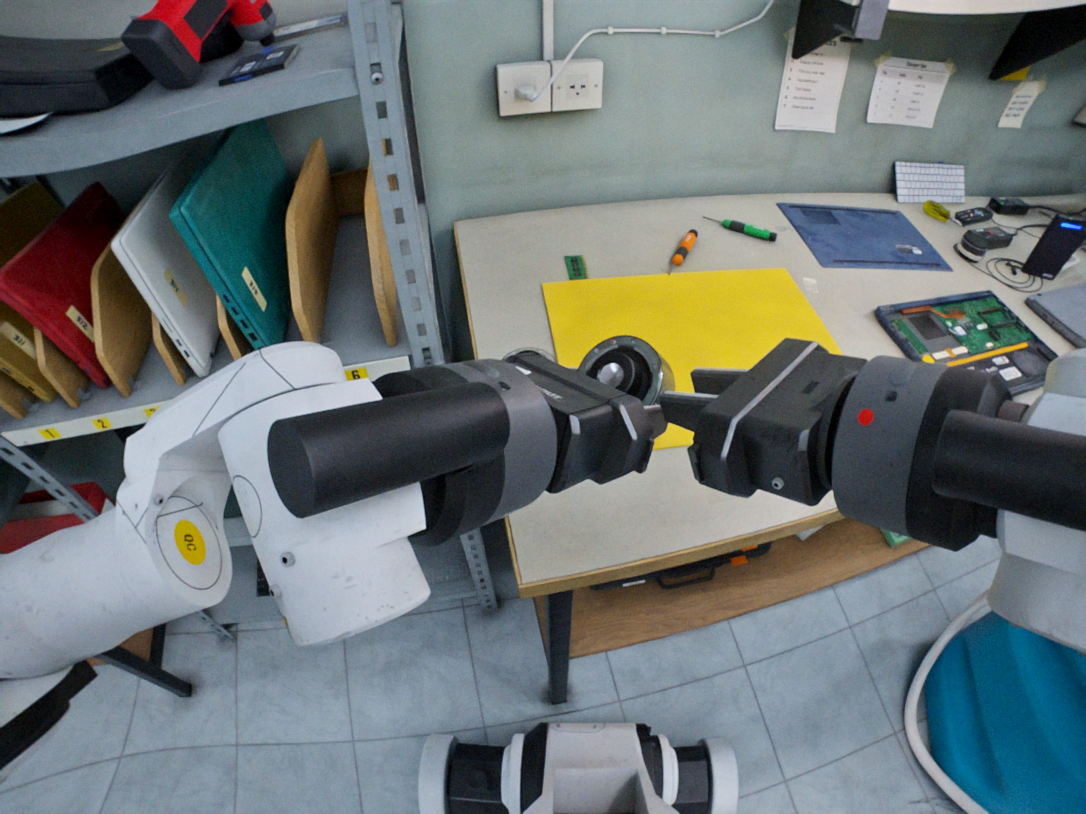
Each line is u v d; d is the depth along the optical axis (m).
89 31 0.617
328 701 1.122
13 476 0.747
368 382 0.240
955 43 0.888
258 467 0.203
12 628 0.202
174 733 1.021
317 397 0.219
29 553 0.215
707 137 0.989
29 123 0.398
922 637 1.180
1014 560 0.188
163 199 0.589
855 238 0.982
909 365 0.240
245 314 0.601
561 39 0.807
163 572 0.207
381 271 0.638
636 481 0.633
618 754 0.533
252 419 0.206
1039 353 0.761
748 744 1.055
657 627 1.026
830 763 1.002
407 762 1.039
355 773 1.011
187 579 0.222
